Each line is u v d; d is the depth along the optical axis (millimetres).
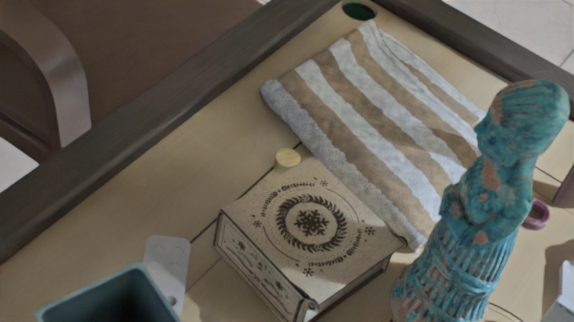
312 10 1000
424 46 1020
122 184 811
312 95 881
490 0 2244
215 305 741
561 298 732
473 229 646
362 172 836
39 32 960
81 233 767
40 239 756
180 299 727
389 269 797
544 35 2183
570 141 952
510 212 614
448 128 891
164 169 831
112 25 1306
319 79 903
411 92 924
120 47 1277
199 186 824
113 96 1210
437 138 879
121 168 818
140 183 815
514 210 612
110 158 805
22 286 723
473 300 705
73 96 996
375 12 1058
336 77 913
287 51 974
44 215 752
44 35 962
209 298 745
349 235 746
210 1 1382
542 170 915
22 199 758
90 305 644
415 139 873
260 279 744
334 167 849
